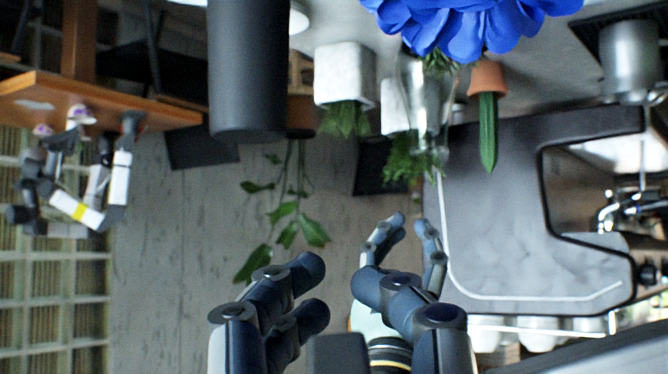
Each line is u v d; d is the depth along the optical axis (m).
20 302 2.447
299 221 3.532
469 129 1.381
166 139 2.994
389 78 1.273
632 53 0.929
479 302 1.337
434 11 0.408
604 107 1.213
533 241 1.277
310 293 4.016
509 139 1.324
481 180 1.355
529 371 0.458
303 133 3.568
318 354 0.135
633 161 1.603
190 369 3.146
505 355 7.505
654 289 1.446
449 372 0.182
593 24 0.969
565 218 1.420
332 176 4.296
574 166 1.518
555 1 0.415
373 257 0.621
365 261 0.617
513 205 1.308
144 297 2.935
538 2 0.388
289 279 0.240
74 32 2.283
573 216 1.483
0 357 2.372
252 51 0.534
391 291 0.240
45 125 2.370
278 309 0.228
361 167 4.429
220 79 0.537
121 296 2.830
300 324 0.251
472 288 1.349
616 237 1.208
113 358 2.778
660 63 1.053
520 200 1.300
